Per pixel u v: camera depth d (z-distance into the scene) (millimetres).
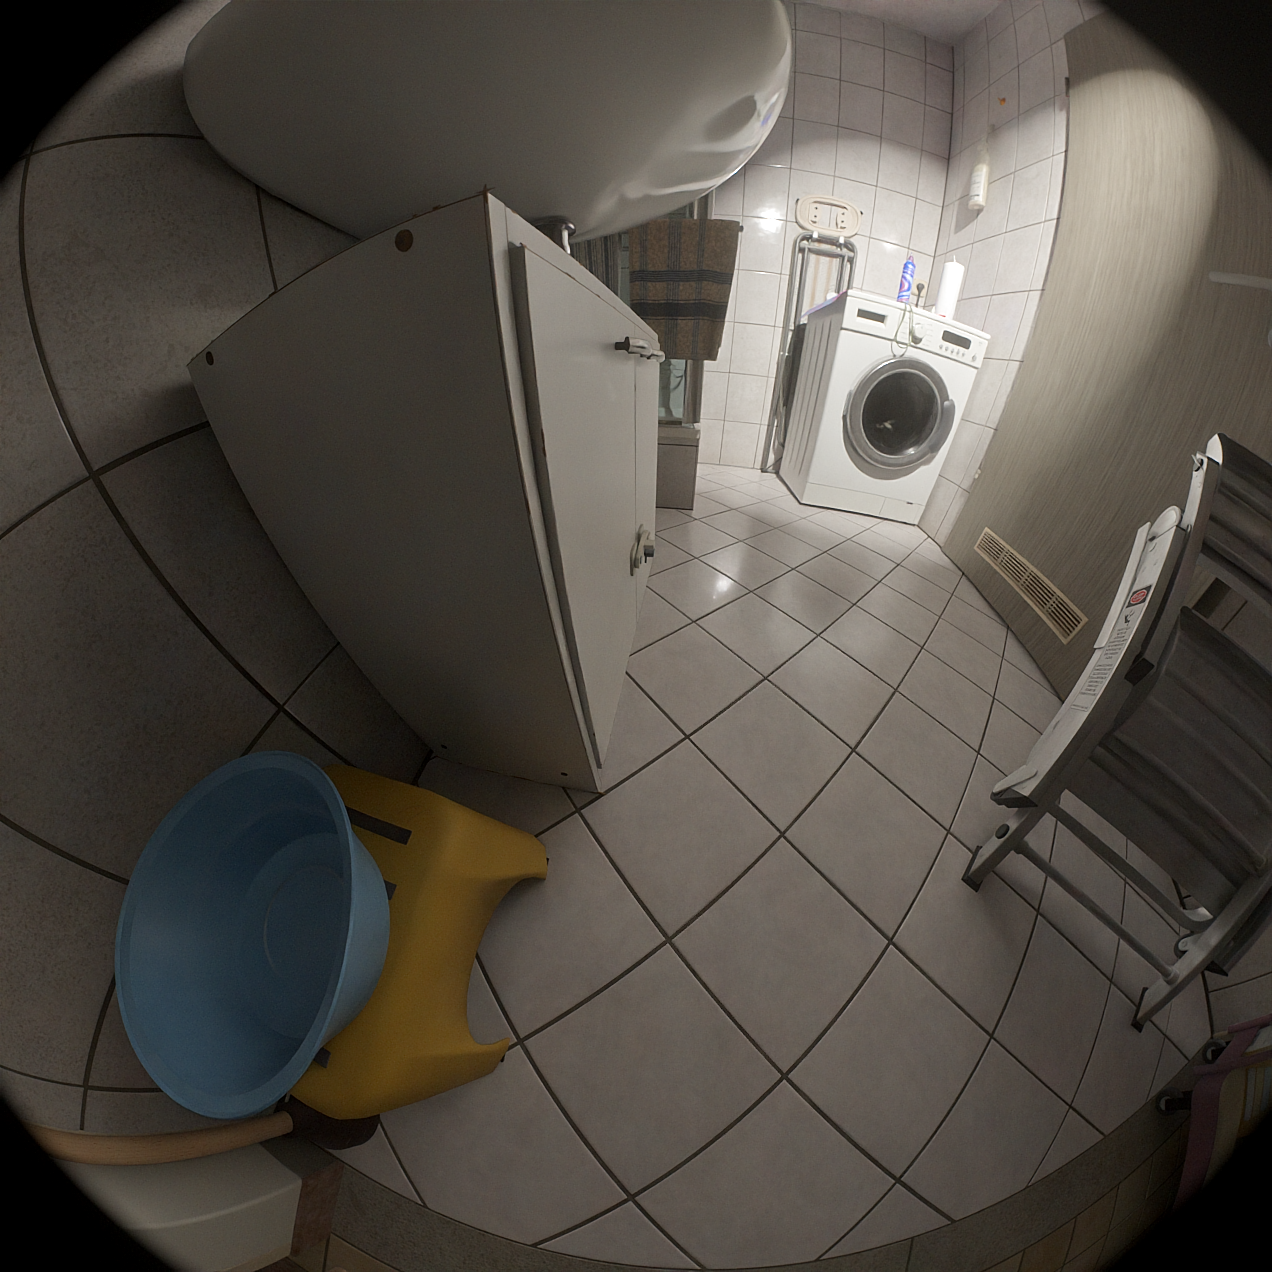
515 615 220
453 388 122
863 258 892
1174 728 167
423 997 142
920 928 283
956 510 1002
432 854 199
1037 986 181
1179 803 139
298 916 143
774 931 310
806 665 631
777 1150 131
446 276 87
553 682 268
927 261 806
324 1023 67
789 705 561
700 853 387
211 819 133
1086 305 291
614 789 455
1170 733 170
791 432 1432
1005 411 680
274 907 141
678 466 1096
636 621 630
